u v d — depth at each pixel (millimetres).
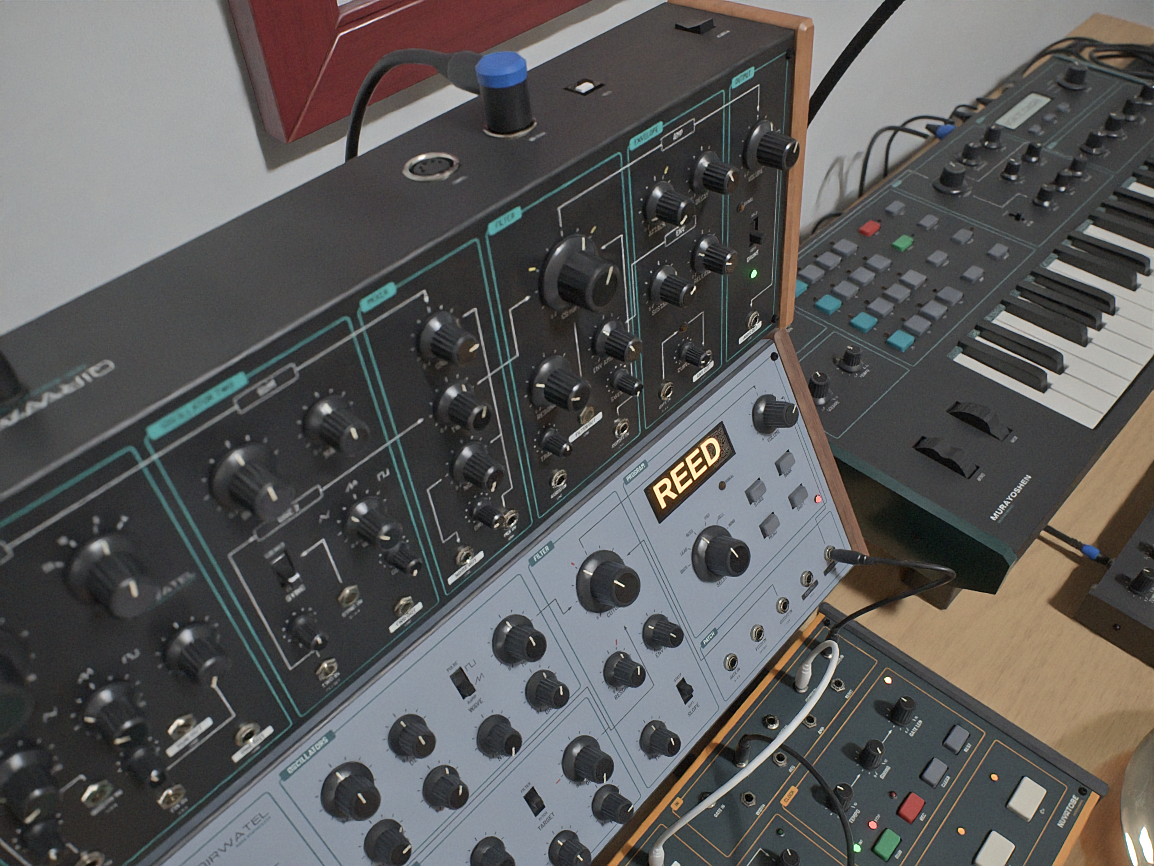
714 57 338
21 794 226
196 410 230
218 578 257
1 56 355
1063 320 625
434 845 351
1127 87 849
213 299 252
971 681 563
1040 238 696
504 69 292
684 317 378
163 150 420
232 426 240
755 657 455
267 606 276
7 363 223
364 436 255
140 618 244
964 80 1100
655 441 407
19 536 210
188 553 246
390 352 269
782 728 503
